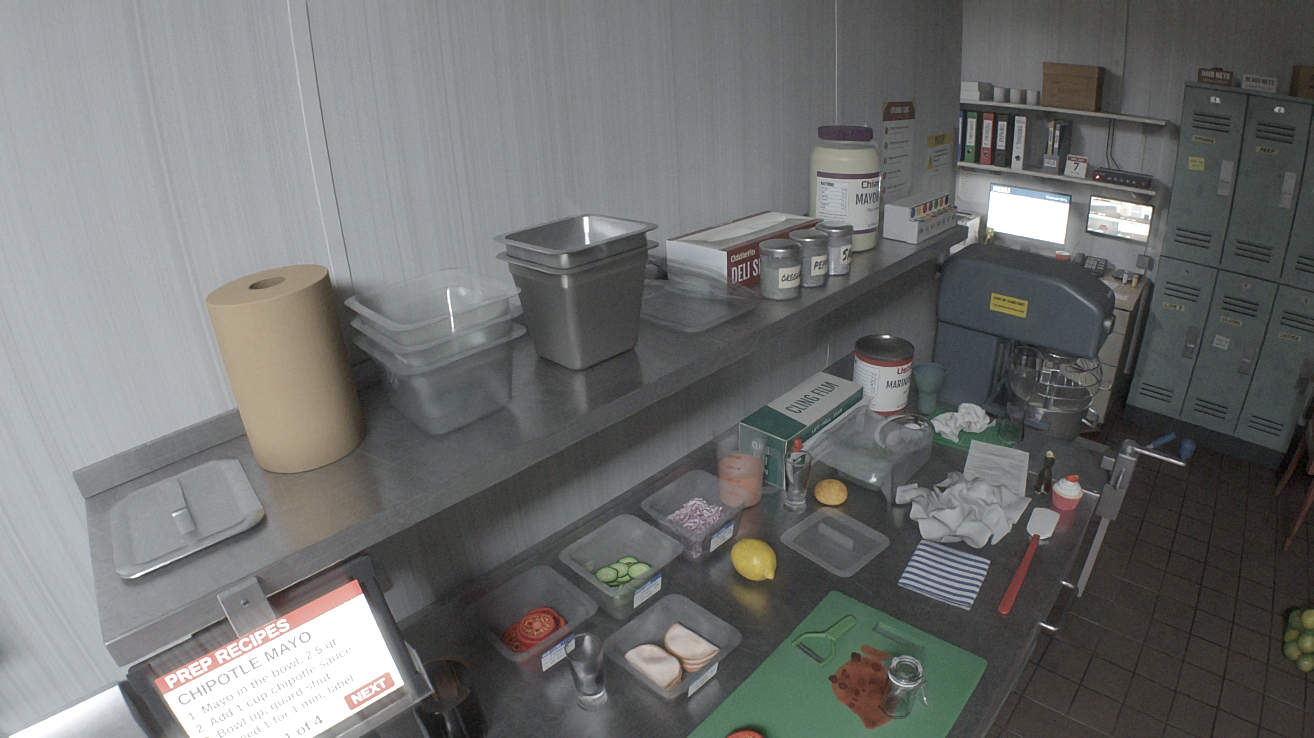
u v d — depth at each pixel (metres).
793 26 1.330
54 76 0.522
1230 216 2.744
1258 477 2.615
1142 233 3.086
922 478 1.451
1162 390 2.989
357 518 0.611
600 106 1.044
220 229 0.700
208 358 0.728
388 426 0.776
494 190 0.955
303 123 0.735
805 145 1.470
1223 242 2.611
